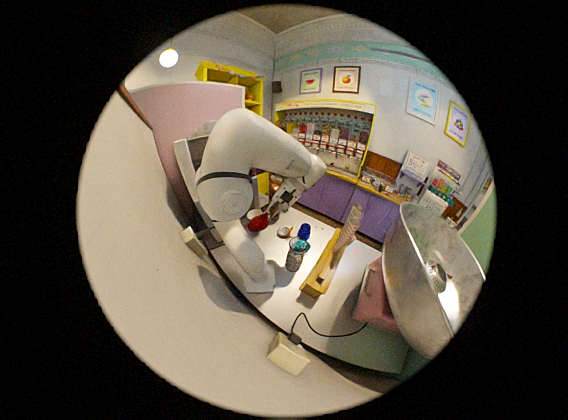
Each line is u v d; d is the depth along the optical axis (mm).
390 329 145
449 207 597
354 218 320
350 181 1328
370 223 1407
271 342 149
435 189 640
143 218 87
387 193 1097
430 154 638
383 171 1329
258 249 264
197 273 199
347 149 1239
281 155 145
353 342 183
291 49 691
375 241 1517
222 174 97
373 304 212
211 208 108
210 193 102
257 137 102
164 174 373
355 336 202
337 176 1416
